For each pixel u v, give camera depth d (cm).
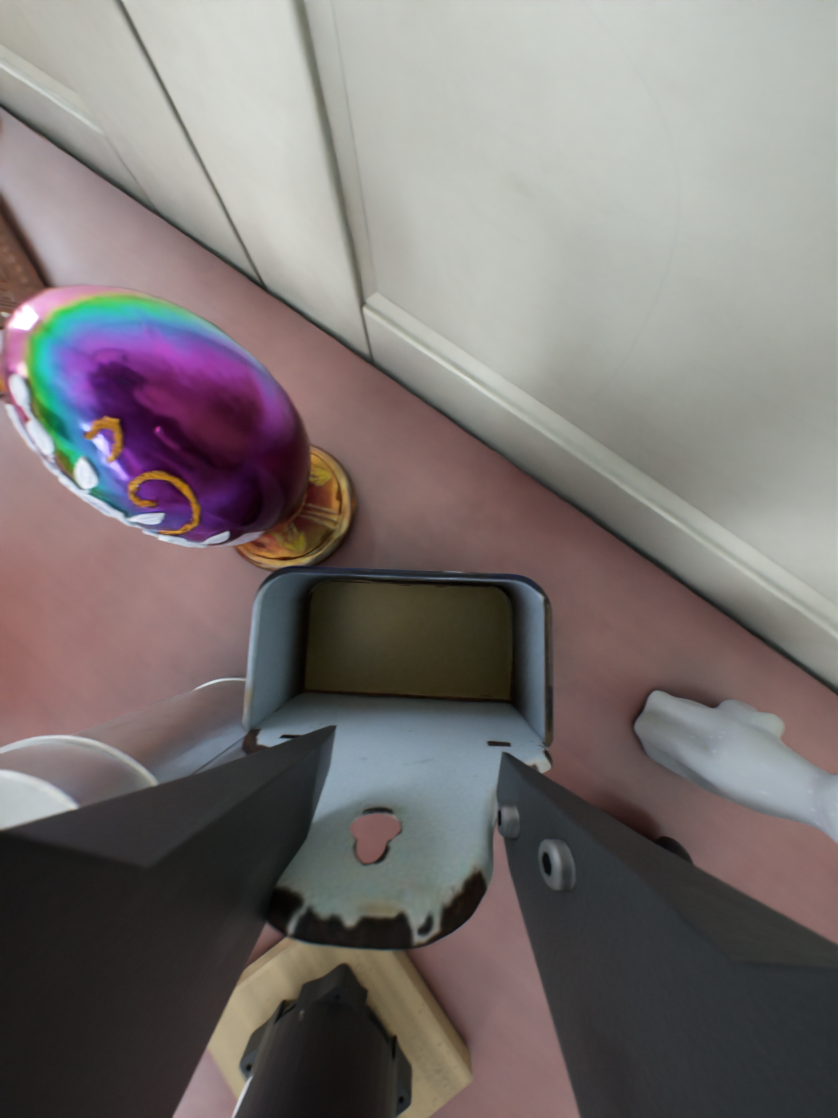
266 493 11.0
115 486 8.5
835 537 12.0
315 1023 14.1
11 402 7.6
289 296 21.4
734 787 12.8
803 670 18.3
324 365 21.1
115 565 19.8
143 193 22.5
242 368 9.5
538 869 6.1
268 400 10.3
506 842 7.4
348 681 18.5
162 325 7.9
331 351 21.2
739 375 9.8
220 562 19.7
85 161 24.0
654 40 6.2
